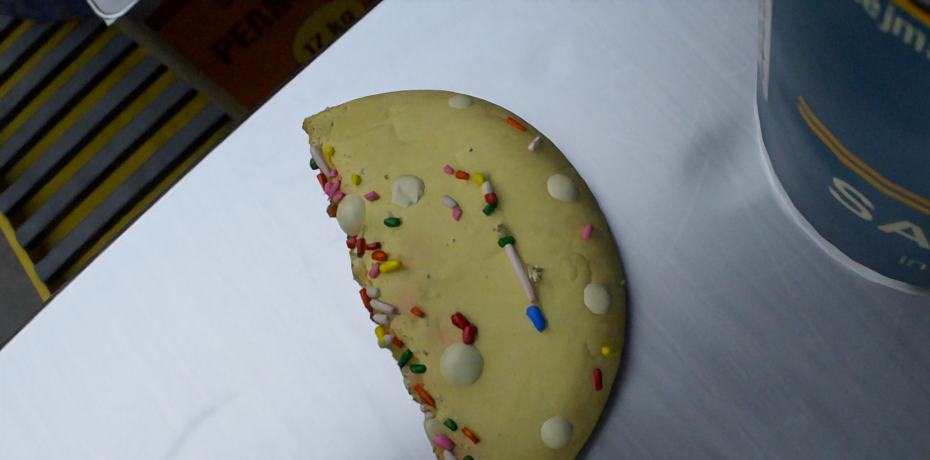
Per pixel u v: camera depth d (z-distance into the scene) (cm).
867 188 15.2
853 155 14.6
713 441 19.4
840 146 14.7
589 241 19.7
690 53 21.4
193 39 84.6
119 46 118.3
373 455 20.9
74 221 122.9
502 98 22.1
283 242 22.4
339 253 22.1
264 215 22.7
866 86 12.3
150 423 22.1
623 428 19.9
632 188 21.0
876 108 12.6
